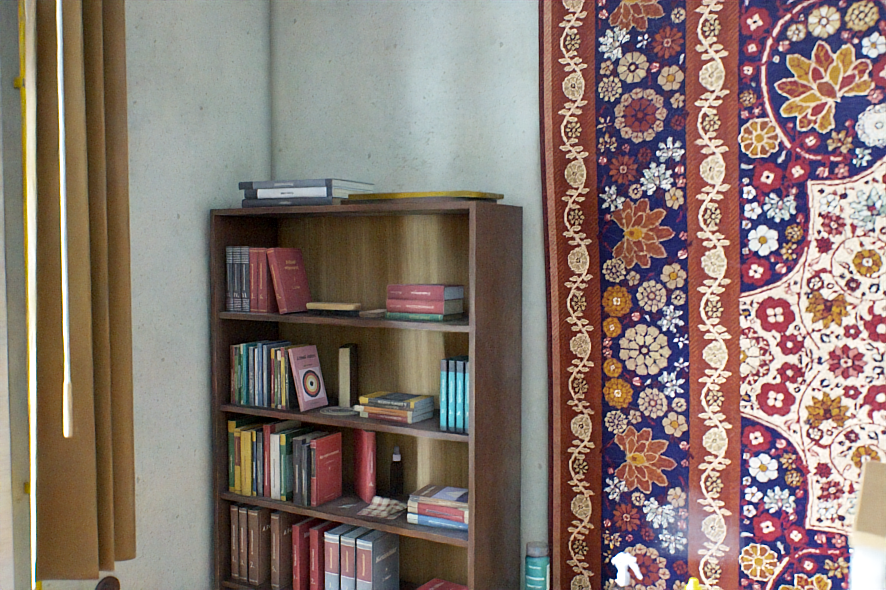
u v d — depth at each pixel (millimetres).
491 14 2404
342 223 2667
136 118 2330
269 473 2542
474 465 2138
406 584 2580
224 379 2598
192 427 2547
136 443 2361
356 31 2635
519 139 2379
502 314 2262
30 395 1880
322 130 2717
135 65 2322
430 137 2521
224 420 2602
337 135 2689
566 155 2294
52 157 1872
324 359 2727
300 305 2534
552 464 2359
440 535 2215
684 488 2174
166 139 2427
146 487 2397
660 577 2212
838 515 2000
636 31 2189
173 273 2464
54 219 1878
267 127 2808
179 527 2511
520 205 2387
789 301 2030
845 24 1946
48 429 1902
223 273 2581
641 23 2181
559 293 2326
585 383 2302
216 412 2572
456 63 2467
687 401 2158
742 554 2110
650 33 2169
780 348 2045
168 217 2441
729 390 2108
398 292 2308
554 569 2366
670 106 2148
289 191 2424
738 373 2095
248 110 2725
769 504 2075
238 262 2554
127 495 2031
